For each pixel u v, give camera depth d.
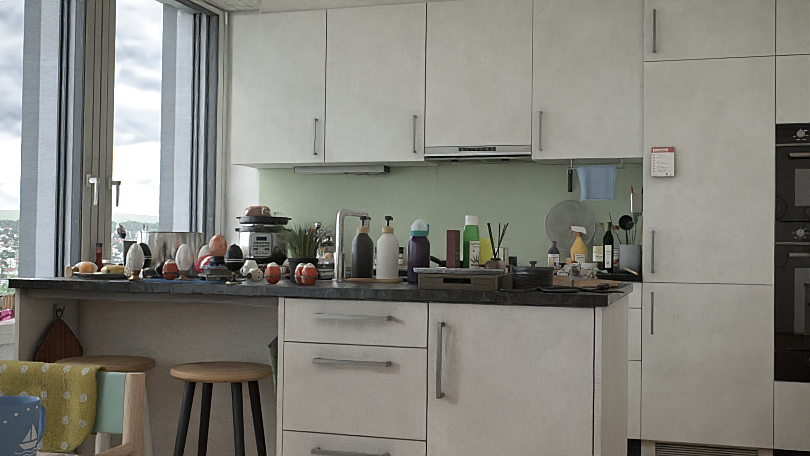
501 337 2.486
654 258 4.497
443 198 5.476
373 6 5.284
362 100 5.290
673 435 4.451
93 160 4.786
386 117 5.244
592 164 5.221
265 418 3.015
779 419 4.312
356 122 5.297
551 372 2.444
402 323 2.570
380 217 5.590
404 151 5.207
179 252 2.946
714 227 4.418
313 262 2.931
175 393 3.116
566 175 5.263
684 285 4.453
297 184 5.758
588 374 2.415
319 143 5.362
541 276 2.623
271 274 2.783
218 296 2.775
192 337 3.102
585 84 4.915
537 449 2.450
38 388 1.555
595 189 4.906
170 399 3.121
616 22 4.875
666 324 4.473
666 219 4.485
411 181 5.537
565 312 2.437
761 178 4.361
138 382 1.517
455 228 5.449
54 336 3.087
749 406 4.352
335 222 5.676
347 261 5.646
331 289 2.619
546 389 2.446
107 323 3.201
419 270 2.628
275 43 5.461
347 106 5.316
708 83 4.443
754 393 4.347
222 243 2.910
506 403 2.477
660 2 4.518
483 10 5.093
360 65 5.299
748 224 4.373
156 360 3.140
